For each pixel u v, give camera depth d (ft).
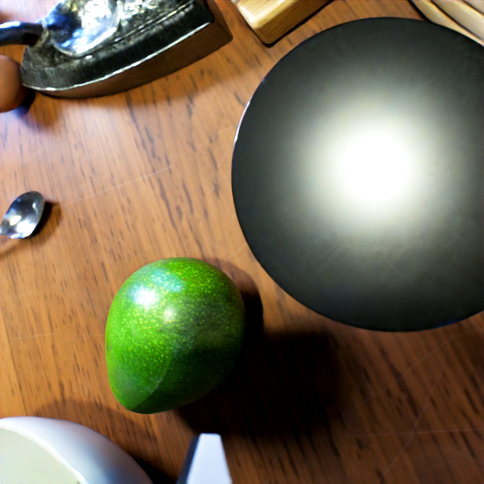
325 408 0.430
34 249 0.817
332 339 0.454
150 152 0.712
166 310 0.420
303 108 0.369
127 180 0.725
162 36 0.642
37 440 0.450
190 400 0.424
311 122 0.361
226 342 0.413
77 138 0.824
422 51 0.312
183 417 0.534
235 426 0.487
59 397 0.677
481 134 0.268
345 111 0.344
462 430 0.336
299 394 0.454
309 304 0.315
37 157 0.882
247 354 0.513
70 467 0.410
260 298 0.529
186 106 0.693
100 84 0.742
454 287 0.252
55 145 0.857
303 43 0.385
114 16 0.692
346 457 0.395
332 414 0.422
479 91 0.276
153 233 0.664
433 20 0.460
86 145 0.805
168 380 0.404
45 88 0.820
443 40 0.303
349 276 0.303
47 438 0.456
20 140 0.932
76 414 0.645
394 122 0.314
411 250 0.279
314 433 0.426
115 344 0.453
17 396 0.738
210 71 0.682
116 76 0.711
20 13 1.070
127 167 0.733
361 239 0.306
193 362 0.399
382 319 0.276
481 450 0.319
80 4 0.771
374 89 0.332
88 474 0.406
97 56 0.702
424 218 0.280
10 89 0.866
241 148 0.398
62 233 0.783
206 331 0.408
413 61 0.315
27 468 0.604
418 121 0.302
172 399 0.416
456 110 0.284
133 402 0.463
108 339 0.473
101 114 0.803
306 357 0.465
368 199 0.312
